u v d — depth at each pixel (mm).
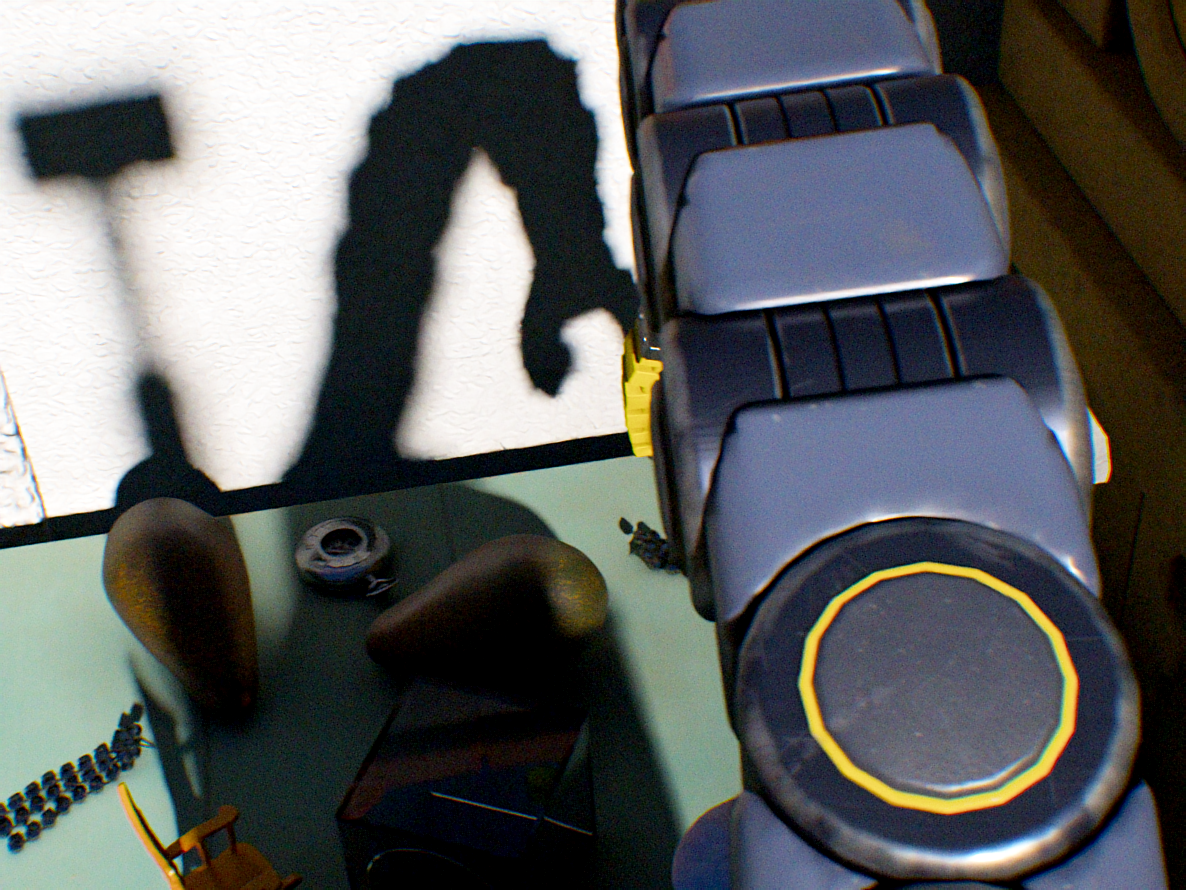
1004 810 253
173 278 967
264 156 928
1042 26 843
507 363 1025
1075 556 276
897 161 325
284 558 947
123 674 893
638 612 892
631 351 768
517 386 1038
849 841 255
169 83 899
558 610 820
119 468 1042
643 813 798
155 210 940
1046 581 268
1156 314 756
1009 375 293
